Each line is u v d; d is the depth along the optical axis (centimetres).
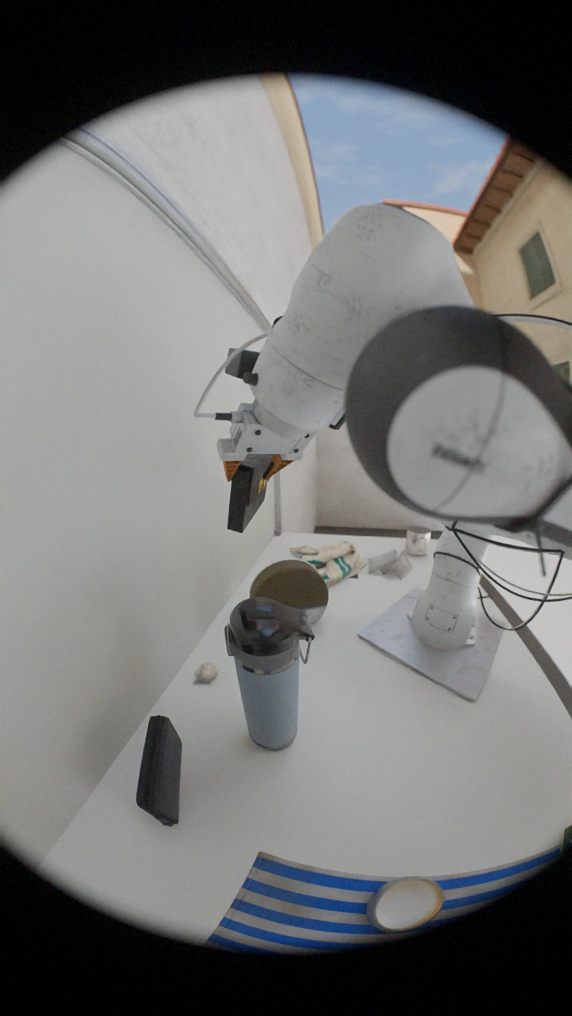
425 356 7.2
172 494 45.1
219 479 63.9
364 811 20.3
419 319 7.3
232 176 45.3
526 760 19.3
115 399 29.5
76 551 25.3
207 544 59.2
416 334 7.4
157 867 10.6
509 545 32.6
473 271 364.0
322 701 39.8
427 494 9.7
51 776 13.7
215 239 49.7
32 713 15.2
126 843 12.6
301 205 172.6
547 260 158.9
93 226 15.7
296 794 23.7
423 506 10.7
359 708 37.7
